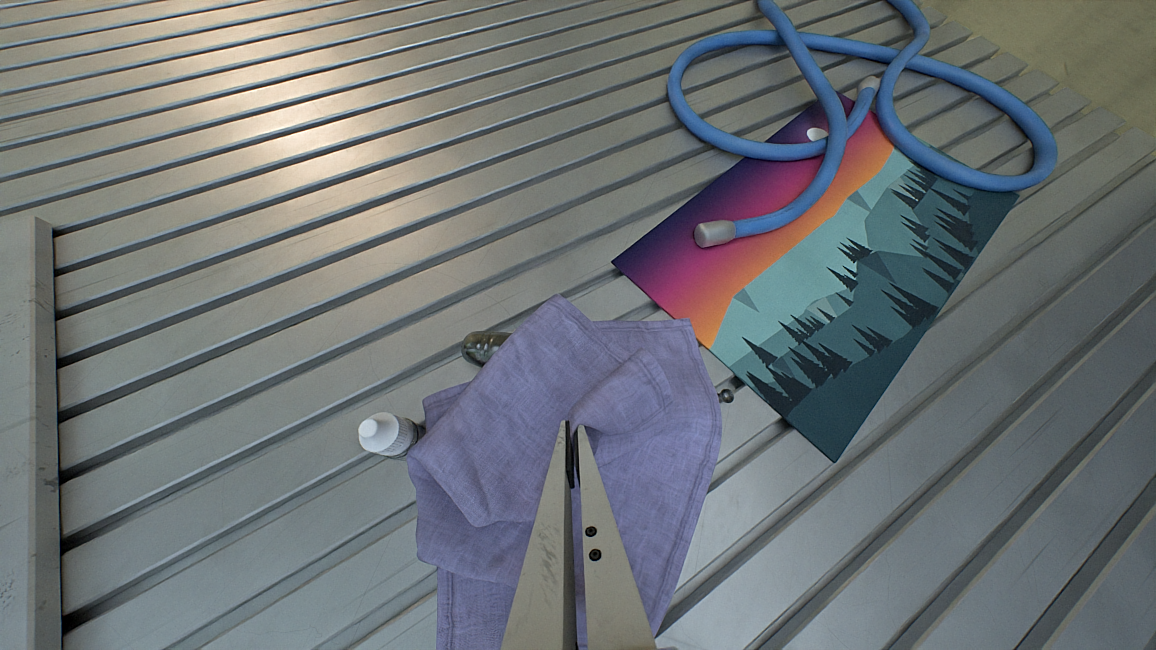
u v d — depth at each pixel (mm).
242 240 281
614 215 313
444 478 189
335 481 225
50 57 357
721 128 369
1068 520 229
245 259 274
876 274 299
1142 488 240
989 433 262
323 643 185
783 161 350
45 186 292
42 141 318
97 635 181
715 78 407
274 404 231
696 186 336
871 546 224
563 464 144
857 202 332
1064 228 337
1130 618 208
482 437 202
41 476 200
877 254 308
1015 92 425
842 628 198
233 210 294
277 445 232
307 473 216
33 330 231
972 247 317
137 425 222
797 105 393
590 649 83
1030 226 335
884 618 202
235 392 234
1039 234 347
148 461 214
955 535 221
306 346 248
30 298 239
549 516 121
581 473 138
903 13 479
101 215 285
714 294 282
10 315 233
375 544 203
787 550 213
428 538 188
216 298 261
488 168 328
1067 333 288
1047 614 215
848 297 287
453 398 220
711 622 196
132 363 237
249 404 230
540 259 296
